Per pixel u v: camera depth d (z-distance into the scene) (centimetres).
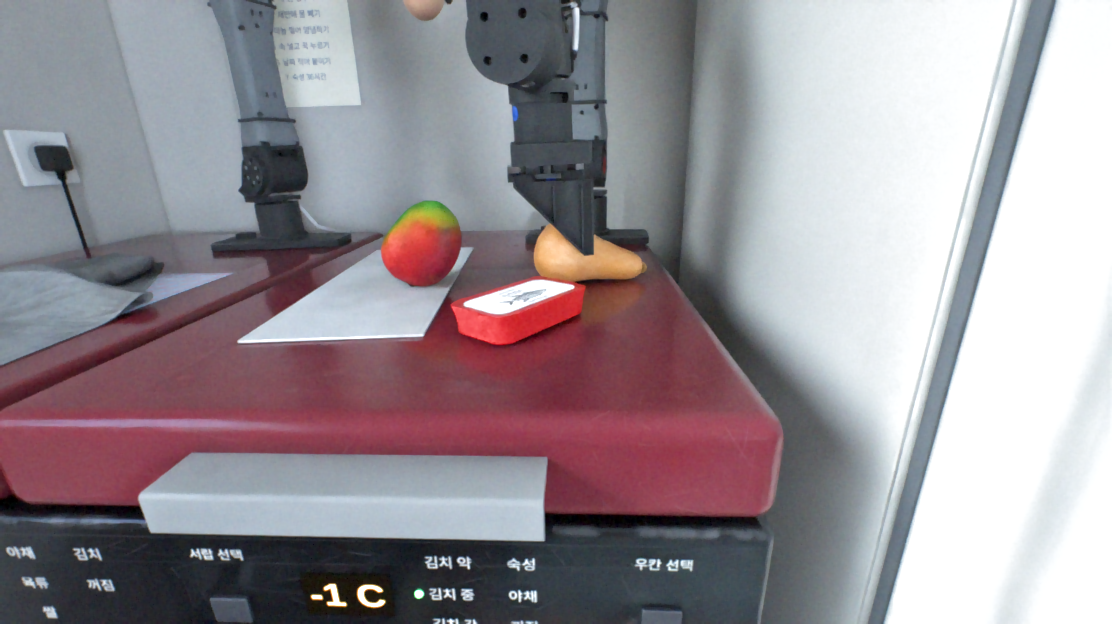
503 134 89.0
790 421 43.7
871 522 31.7
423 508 22.1
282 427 25.4
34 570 29.4
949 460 25.2
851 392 34.0
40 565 29.2
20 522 28.3
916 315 27.4
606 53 64.4
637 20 81.9
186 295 48.1
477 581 27.9
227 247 69.8
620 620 28.4
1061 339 19.8
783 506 45.3
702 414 24.9
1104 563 23.0
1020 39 21.7
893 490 29.9
